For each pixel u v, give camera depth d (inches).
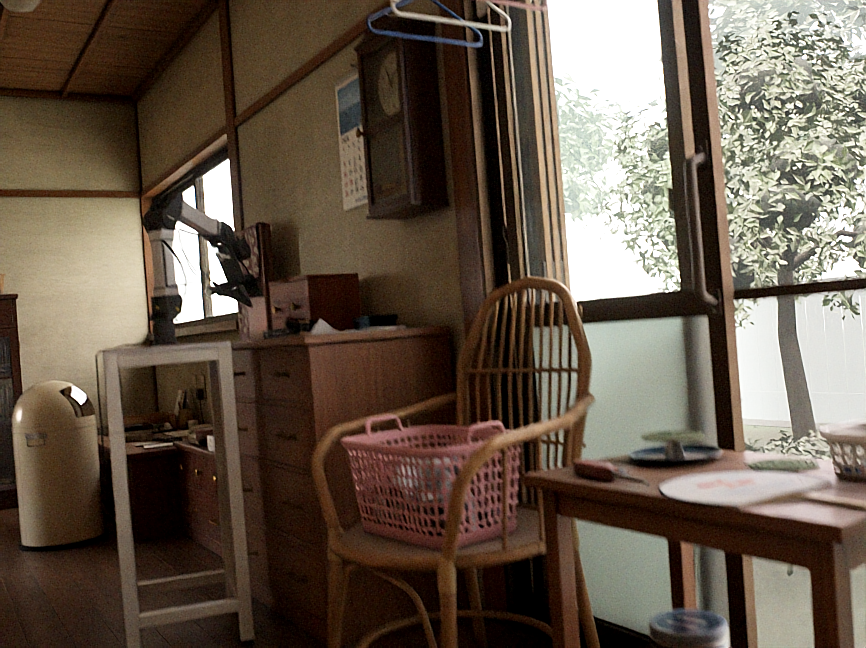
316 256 134.73
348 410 93.77
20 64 194.71
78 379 218.53
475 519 70.58
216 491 135.06
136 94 223.53
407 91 99.31
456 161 98.41
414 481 70.26
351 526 81.11
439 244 103.83
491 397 95.59
